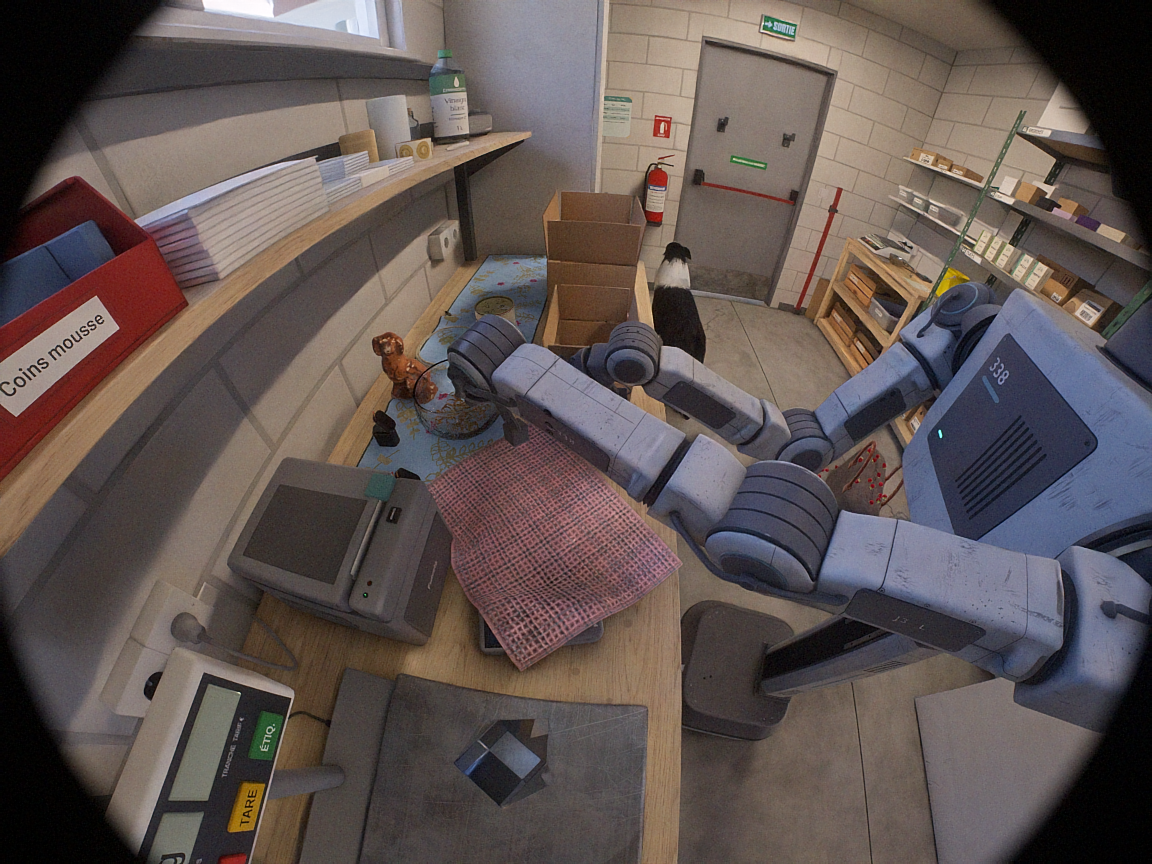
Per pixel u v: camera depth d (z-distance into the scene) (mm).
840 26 1251
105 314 104
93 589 207
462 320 967
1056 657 105
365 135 439
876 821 716
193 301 161
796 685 750
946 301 336
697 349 1706
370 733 333
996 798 504
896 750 873
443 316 969
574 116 942
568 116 943
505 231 1275
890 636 485
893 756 861
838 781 844
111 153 170
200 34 185
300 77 327
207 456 387
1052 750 422
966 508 255
